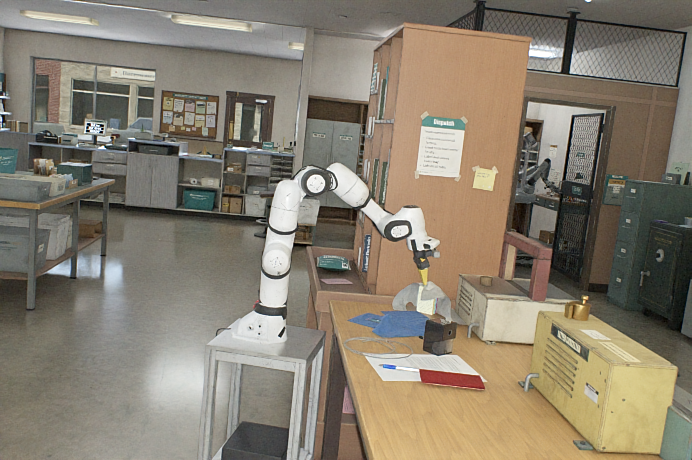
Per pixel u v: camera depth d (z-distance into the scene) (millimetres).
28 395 3506
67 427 3202
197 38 13119
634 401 1618
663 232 6382
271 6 8733
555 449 1637
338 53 10949
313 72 10957
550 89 7279
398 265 2957
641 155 7496
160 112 15361
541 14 7190
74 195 5586
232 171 10290
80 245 6224
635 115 7419
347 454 3130
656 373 1613
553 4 6943
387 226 2675
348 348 2230
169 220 9754
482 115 2890
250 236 9085
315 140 10835
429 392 1924
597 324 1946
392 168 2888
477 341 2472
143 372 3971
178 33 12622
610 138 7420
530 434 1709
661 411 1629
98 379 3803
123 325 4799
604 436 1625
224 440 3230
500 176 2939
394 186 2901
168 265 6846
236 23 10409
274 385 3975
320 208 11417
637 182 6851
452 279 2990
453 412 1799
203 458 2597
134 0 9353
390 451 1540
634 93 7380
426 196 2921
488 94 2879
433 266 2972
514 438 1675
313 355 2619
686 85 7300
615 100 7367
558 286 7794
